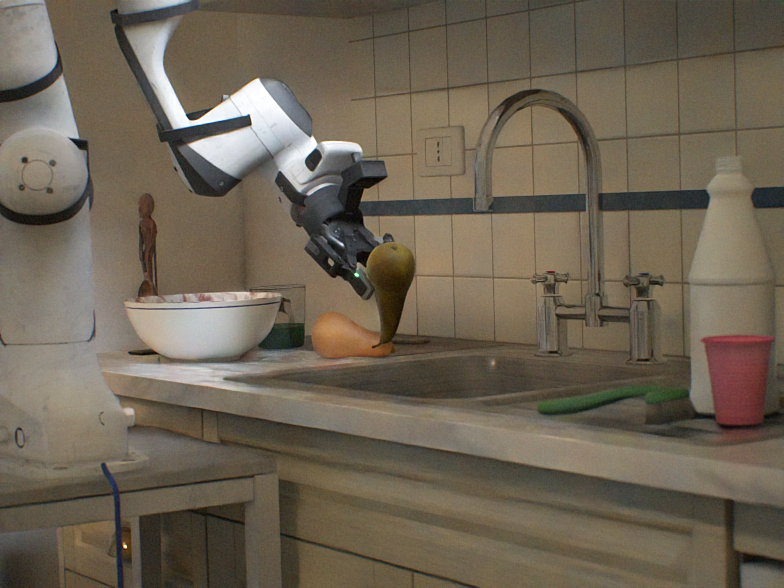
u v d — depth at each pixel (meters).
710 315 1.586
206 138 2.056
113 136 2.940
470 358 2.254
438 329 2.608
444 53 2.556
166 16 1.985
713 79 2.100
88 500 1.737
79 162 1.803
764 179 2.040
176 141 2.053
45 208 1.783
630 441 1.429
